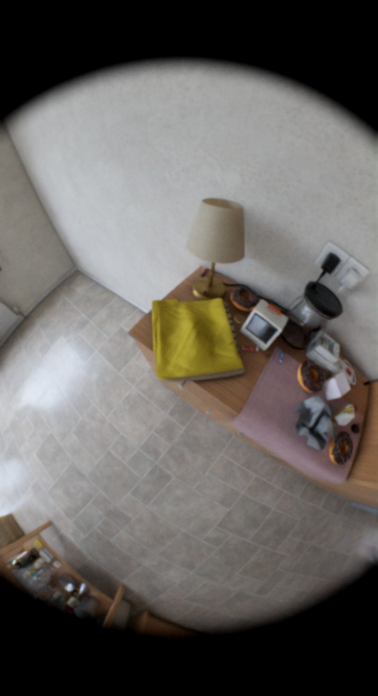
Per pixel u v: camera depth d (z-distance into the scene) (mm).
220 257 342
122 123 205
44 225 1104
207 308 494
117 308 1488
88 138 270
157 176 369
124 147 293
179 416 1068
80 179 500
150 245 711
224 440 986
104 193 538
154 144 261
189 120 168
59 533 573
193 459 935
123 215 620
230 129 160
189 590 397
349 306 322
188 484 855
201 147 231
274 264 422
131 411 1082
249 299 501
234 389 402
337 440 267
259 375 416
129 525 695
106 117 184
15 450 853
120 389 1151
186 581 449
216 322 465
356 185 113
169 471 898
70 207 765
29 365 1231
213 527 693
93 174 448
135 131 229
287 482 801
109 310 1481
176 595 367
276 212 291
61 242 1417
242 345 457
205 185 333
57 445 932
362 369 399
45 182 614
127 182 437
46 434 961
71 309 1517
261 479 838
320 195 185
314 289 312
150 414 1074
